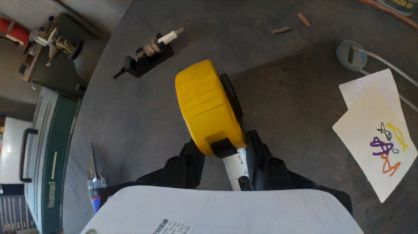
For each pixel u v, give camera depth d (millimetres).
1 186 816
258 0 180
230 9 190
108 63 251
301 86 140
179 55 196
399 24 104
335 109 125
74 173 223
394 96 99
